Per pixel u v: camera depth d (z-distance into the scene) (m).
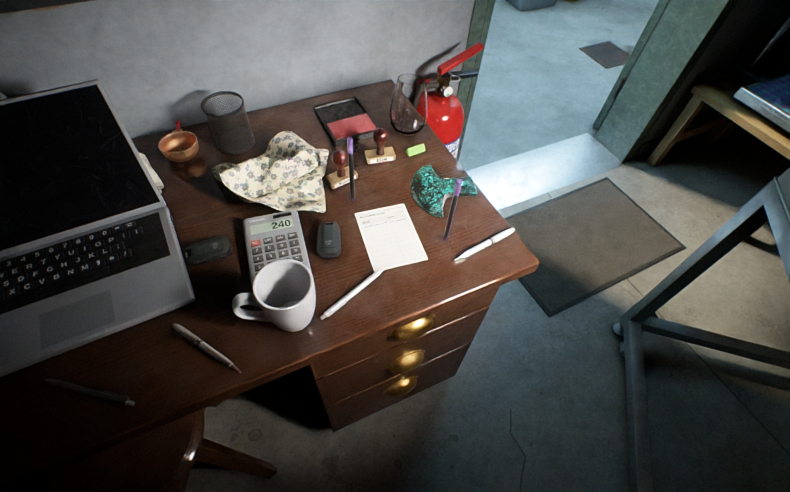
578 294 1.561
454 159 0.882
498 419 1.289
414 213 0.788
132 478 0.767
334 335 0.636
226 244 0.710
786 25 1.547
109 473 0.771
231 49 0.844
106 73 0.780
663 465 1.230
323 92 1.011
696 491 1.193
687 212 1.839
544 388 1.351
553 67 2.501
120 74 0.792
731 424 1.307
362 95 1.004
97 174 0.678
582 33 2.764
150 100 0.852
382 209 0.790
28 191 0.646
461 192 0.813
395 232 0.759
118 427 0.548
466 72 1.031
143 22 0.744
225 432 1.237
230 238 0.737
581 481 1.197
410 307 0.670
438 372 1.158
